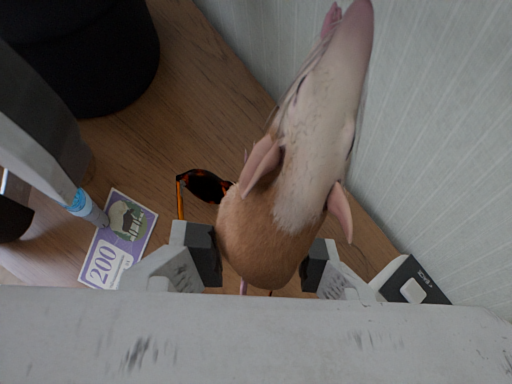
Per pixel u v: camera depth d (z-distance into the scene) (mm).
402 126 180
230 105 222
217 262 74
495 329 61
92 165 220
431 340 54
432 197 206
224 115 223
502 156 153
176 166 227
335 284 74
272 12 183
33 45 161
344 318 51
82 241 231
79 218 227
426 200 212
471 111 147
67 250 231
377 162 217
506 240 191
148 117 217
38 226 225
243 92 221
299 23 176
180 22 207
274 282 66
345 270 70
